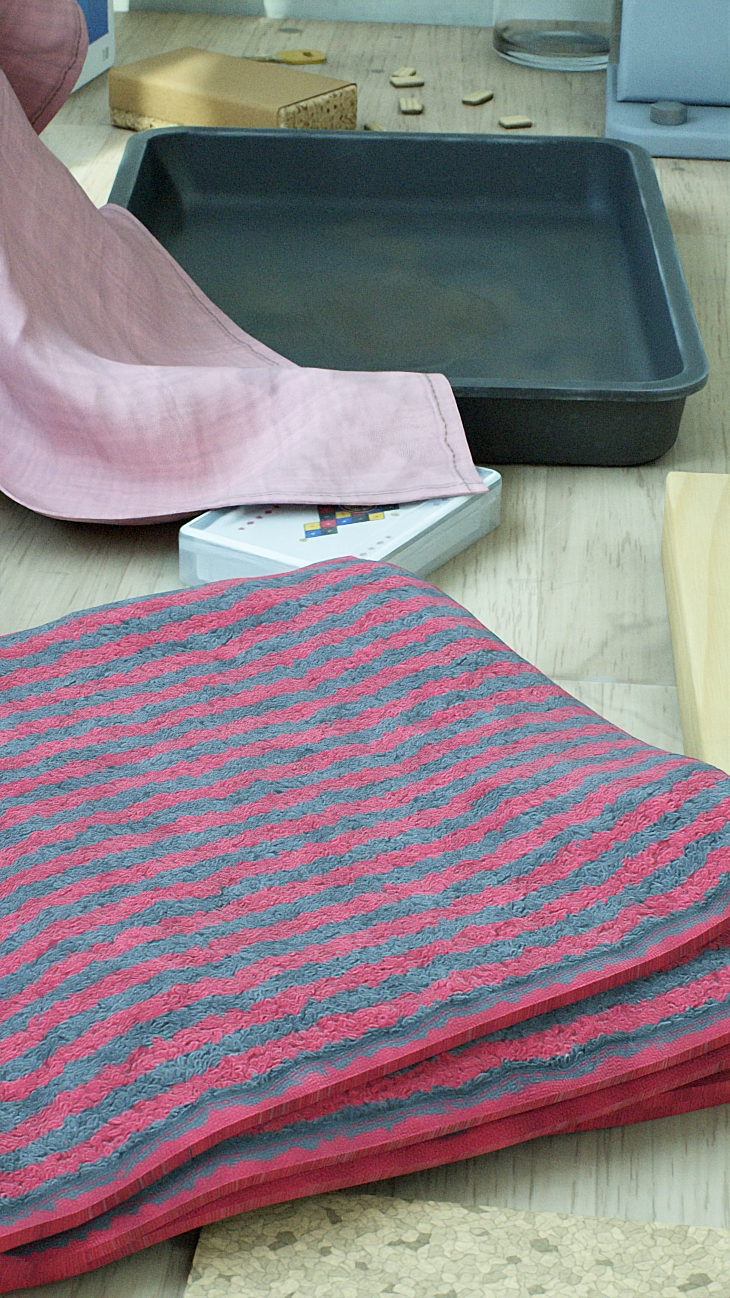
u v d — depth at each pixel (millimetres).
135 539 888
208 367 929
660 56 1316
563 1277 557
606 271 1134
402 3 1525
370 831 660
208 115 1279
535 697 719
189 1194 555
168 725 707
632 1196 587
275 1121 570
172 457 909
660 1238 569
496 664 732
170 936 615
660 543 895
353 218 1190
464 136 1197
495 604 850
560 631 834
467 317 1079
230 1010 590
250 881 638
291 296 1096
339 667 734
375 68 1432
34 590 851
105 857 645
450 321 1074
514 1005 597
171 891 632
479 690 719
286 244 1156
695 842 641
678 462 957
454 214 1199
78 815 663
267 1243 564
